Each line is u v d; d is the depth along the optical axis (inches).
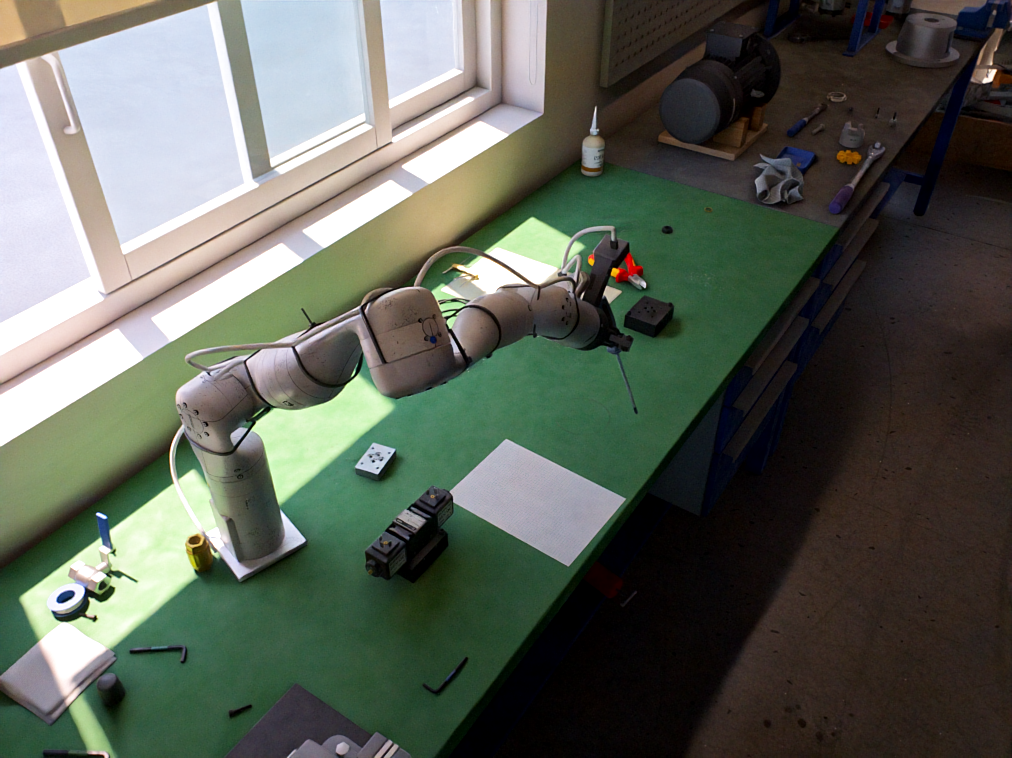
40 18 46.51
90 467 57.47
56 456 54.94
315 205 73.94
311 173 72.41
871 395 118.85
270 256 67.99
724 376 68.59
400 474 60.12
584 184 94.03
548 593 52.43
